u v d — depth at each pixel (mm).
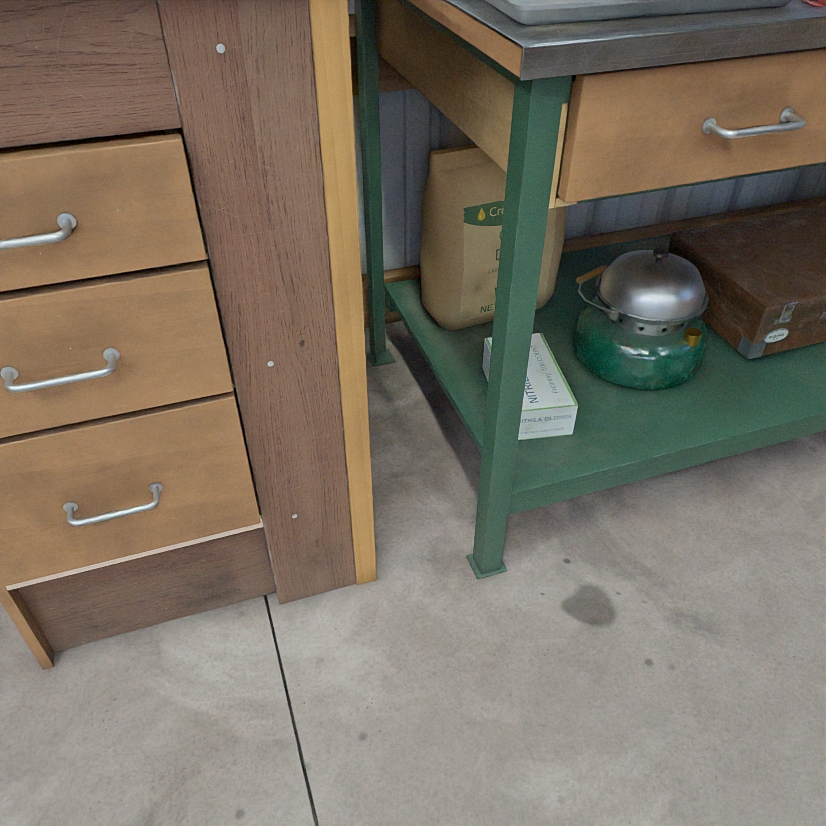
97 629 1214
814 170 2146
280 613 1273
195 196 826
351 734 1112
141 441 945
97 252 773
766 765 1077
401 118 1646
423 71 1167
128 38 677
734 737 1109
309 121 776
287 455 1066
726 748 1096
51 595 1131
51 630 1180
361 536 1232
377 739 1106
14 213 722
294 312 918
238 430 986
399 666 1197
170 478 1000
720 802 1039
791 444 1595
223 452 1001
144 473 980
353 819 1021
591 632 1245
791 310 1420
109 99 703
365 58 1385
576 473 1250
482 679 1180
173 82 712
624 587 1314
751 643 1229
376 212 1595
